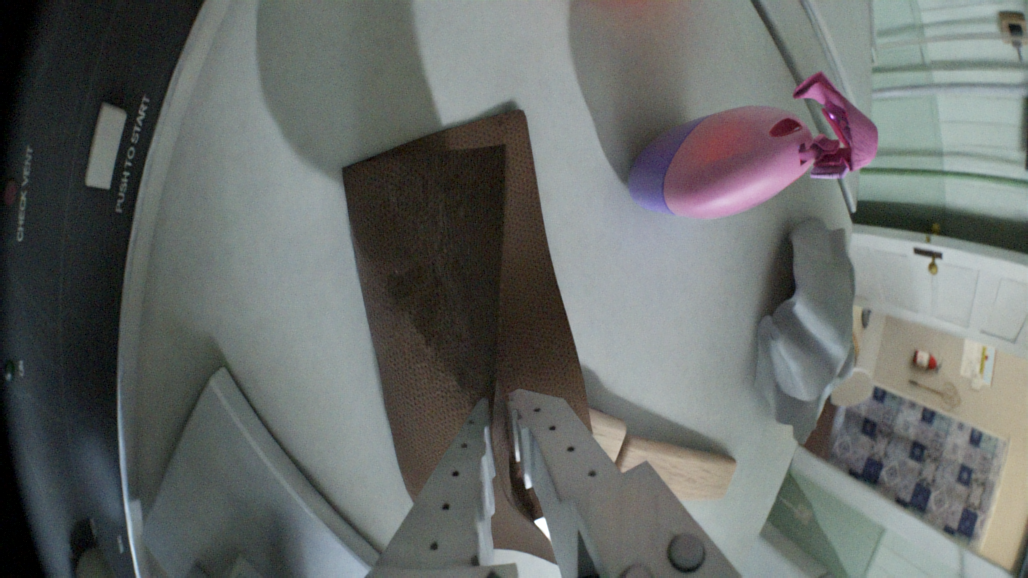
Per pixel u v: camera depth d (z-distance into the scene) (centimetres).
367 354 14.9
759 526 29.7
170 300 10.6
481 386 11.5
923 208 72.5
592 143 17.6
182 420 11.2
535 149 16.6
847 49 26.5
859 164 8.0
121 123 5.7
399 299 12.4
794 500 146.7
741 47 20.9
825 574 99.2
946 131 45.7
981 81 23.8
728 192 10.9
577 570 5.9
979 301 51.0
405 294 12.3
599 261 18.4
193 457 10.2
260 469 11.8
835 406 228.6
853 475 202.5
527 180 16.2
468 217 10.2
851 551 100.1
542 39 16.1
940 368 146.2
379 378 15.2
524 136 15.8
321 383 14.2
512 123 15.6
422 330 12.3
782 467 29.5
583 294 18.3
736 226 21.9
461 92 15.1
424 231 11.6
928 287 80.7
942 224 65.3
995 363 81.5
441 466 8.2
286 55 12.0
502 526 15.4
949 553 42.9
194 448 10.3
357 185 12.0
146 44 5.9
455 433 13.0
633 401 20.3
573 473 7.5
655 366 20.5
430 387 12.7
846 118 8.5
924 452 138.7
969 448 89.8
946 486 103.1
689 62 19.2
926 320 97.0
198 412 10.4
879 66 58.2
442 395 12.6
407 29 13.9
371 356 15.0
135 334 9.3
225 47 10.6
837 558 106.0
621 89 17.8
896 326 207.5
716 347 22.4
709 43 19.7
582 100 17.1
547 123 16.6
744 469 26.2
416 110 14.5
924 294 86.3
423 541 6.0
